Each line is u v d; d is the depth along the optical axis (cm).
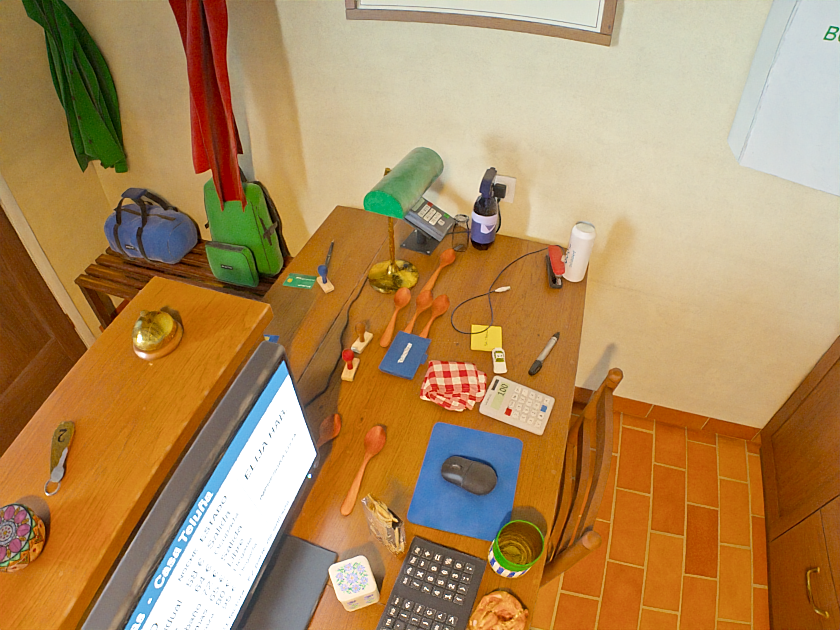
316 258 140.4
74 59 136.4
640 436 183.9
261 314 80.9
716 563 145.1
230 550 59.3
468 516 87.3
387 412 104.0
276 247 169.4
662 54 98.4
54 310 184.8
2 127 139.3
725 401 169.4
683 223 127.8
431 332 120.1
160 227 170.1
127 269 185.2
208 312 81.2
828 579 103.6
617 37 99.5
